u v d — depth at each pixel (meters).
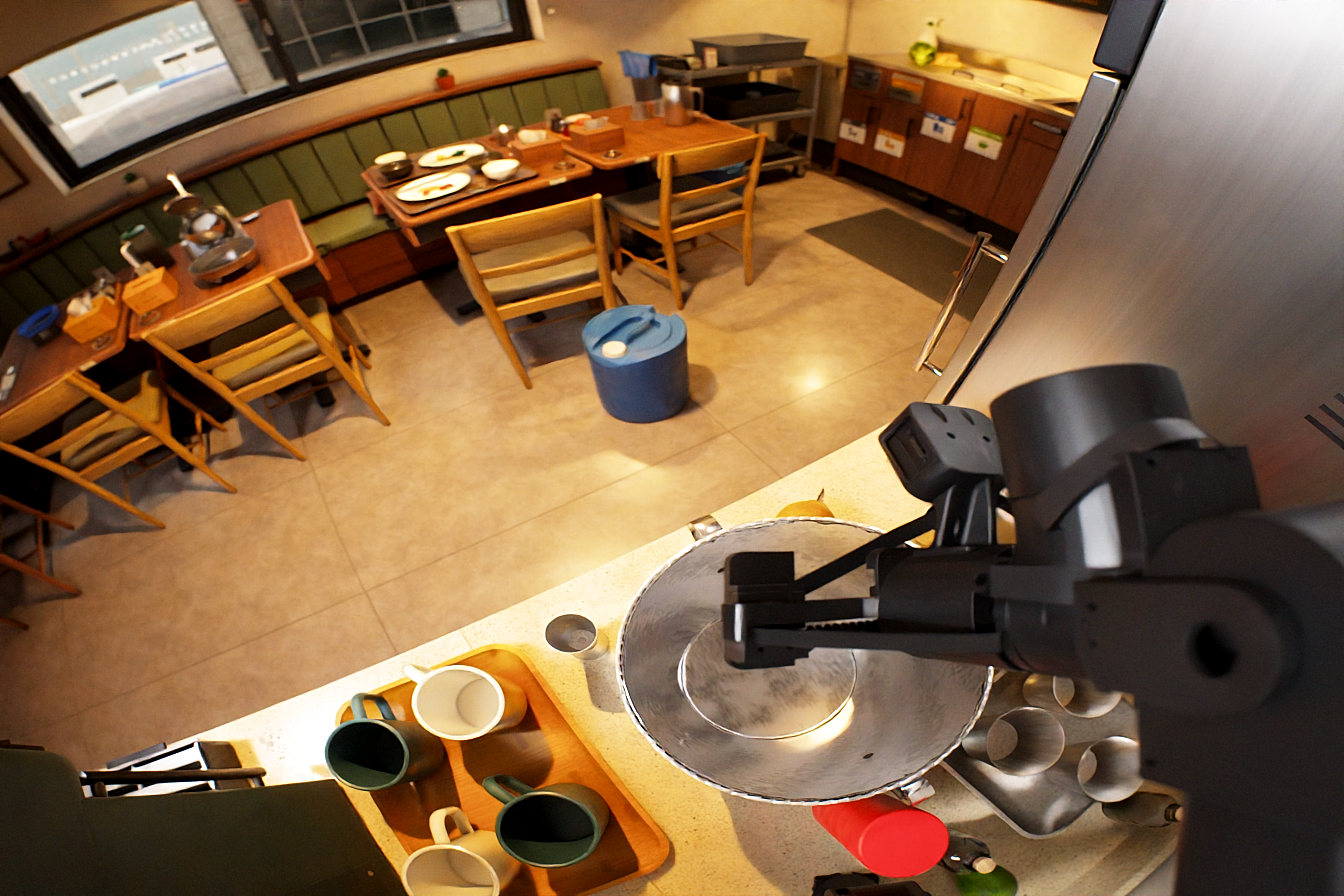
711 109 2.430
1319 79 0.108
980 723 0.401
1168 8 0.135
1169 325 0.252
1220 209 0.187
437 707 0.437
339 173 2.000
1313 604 0.054
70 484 1.796
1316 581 0.054
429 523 1.601
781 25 2.363
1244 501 0.105
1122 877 0.272
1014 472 0.152
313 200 2.033
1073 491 0.125
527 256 1.710
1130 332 0.278
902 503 0.594
